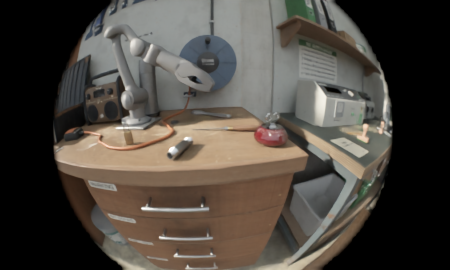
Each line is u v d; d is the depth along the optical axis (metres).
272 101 0.839
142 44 0.383
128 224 0.315
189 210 0.261
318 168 1.139
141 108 0.488
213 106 0.797
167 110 0.767
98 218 0.570
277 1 0.606
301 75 0.797
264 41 0.722
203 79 0.414
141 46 0.384
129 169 0.232
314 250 0.600
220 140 0.365
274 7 0.624
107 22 0.491
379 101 0.876
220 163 0.264
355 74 0.846
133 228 0.324
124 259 0.491
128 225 0.317
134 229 0.326
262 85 0.813
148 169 0.237
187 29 0.631
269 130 0.312
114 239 0.571
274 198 0.338
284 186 0.327
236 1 0.597
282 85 0.806
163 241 0.358
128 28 0.374
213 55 0.577
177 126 0.483
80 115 0.510
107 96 0.501
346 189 0.321
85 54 0.527
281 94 0.824
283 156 0.280
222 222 0.344
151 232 0.335
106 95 0.498
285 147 0.317
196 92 0.757
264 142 0.313
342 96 0.560
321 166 1.139
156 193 0.282
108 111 0.521
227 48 0.579
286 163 0.273
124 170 0.229
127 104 0.429
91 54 0.547
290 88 0.818
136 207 0.291
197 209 0.263
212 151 0.308
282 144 0.309
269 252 0.699
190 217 0.321
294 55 0.748
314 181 0.836
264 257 0.665
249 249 0.445
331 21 0.480
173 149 0.270
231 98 0.795
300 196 0.715
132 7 0.502
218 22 0.638
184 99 0.761
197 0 0.569
